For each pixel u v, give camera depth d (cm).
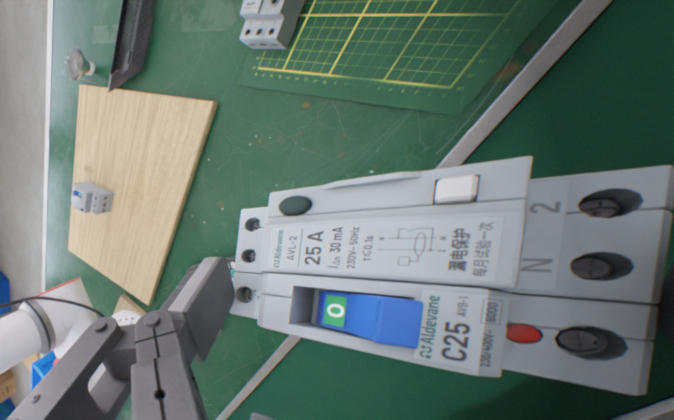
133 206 53.2
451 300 5.4
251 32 29.3
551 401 25.7
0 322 46.4
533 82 21.1
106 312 74.8
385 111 27.4
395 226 6.0
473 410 29.7
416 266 5.8
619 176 5.1
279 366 44.0
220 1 34.2
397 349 5.9
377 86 27.1
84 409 7.4
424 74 24.8
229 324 48.2
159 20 40.2
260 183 37.5
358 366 36.1
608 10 18.7
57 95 61.0
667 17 17.6
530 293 5.8
